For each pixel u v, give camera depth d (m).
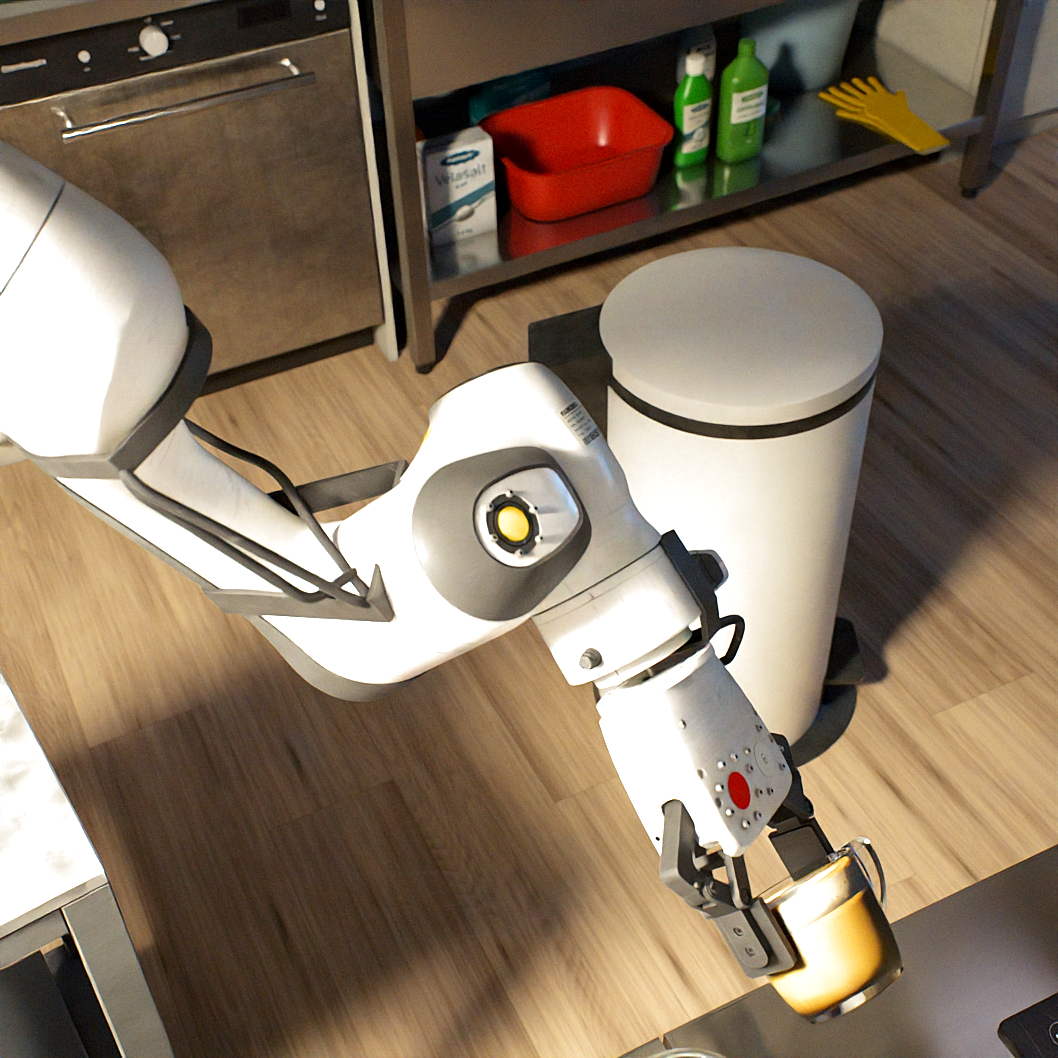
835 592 1.997
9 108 2.277
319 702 2.266
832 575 1.947
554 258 2.852
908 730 2.181
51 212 0.621
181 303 0.677
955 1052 0.912
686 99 2.935
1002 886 0.996
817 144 3.087
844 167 3.051
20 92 2.266
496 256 2.820
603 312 1.819
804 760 2.137
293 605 0.756
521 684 2.276
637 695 0.791
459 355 2.932
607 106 3.072
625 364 1.736
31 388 0.627
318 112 2.508
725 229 3.241
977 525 2.503
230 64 2.388
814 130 3.132
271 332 2.738
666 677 0.792
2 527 2.600
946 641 2.309
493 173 2.812
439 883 2.015
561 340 1.809
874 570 2.432
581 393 1.803
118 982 1.141
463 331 2.993
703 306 1.799
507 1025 1.858
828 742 2.159
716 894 0.765
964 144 3.393
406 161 2.568
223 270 2.612
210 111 2.421
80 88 2.309
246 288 2.656
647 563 0.790
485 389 0.782
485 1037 1.848
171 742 2.220
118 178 2.422
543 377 0.799
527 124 3.030
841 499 1.844
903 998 0.939
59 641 2.387
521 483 0.736
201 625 2.400
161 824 2.109
